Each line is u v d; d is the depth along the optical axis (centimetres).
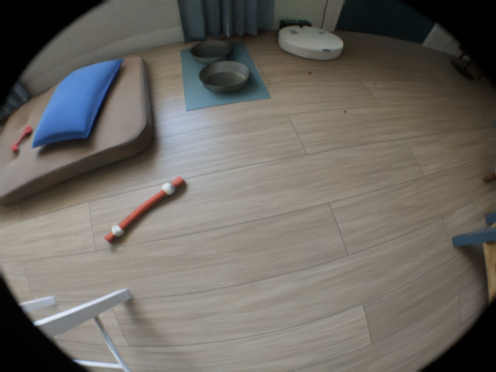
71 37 66.3
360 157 77.4
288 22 95.6
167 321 56.7
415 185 74.6
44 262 59.4
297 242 66.9
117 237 65.1
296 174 74.2
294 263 64.7
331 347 54.6
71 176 67.7
